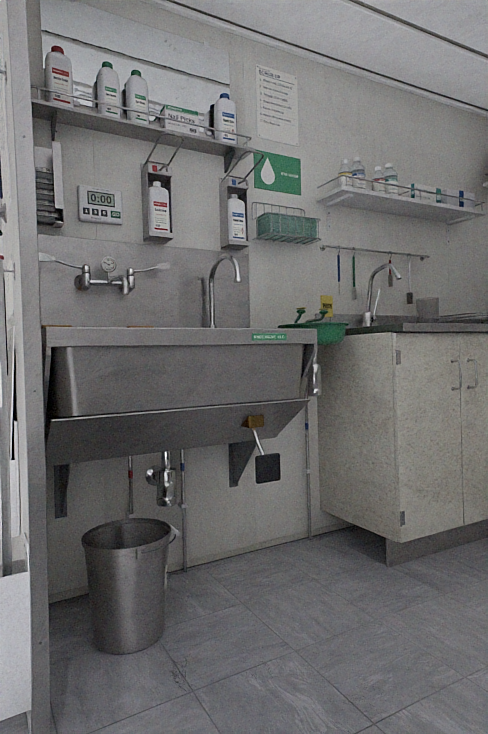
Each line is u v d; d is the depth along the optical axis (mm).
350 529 2278
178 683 1245
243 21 1939
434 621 1498
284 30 1998
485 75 2375
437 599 1628
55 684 1260
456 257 2683
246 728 1093
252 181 2057
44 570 1091
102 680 1267
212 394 1483
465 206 2478
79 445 1424
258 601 1637
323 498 2202
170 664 1321
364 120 2358
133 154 1811
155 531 1563
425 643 1388
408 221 2505
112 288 1759
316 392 1907
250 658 1336
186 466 1913
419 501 1858
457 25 2011
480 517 2030
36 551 1083
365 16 1935
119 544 1566
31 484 1078
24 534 1163
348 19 1947
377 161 2400
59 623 1544
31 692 1082
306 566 1894
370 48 2131
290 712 1136
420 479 1861
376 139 2396
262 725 1100
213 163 1969
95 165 1745
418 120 2536
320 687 1216
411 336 1838
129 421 1393
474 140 2750
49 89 1579
